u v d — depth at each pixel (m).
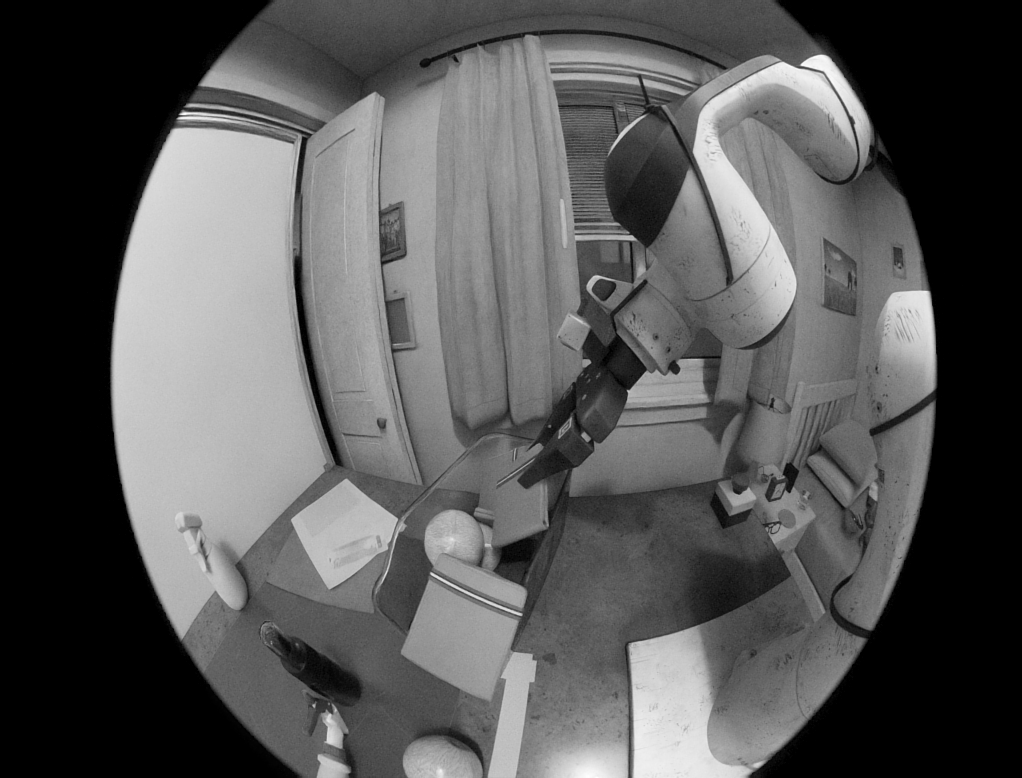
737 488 0.305
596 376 0.248
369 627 0.212
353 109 0.415
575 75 0.501
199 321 0.160
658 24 0.283
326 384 0.699
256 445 0.328
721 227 0.097
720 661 0.112
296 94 0.238
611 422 0.212
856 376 0.460
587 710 0.128
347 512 0.425
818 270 0.467
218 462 0.203
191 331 0.139
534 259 0.619
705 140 0.082
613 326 0.237
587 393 0.239
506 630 0.149
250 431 0.314
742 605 0.169
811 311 0.535
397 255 0.739
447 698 0.144
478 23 0.398
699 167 0.086
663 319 0.199
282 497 0.382
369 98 0.407
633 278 0.816
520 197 0.586
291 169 0.325
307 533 0.337
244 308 0.294
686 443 0.803
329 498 0.458
